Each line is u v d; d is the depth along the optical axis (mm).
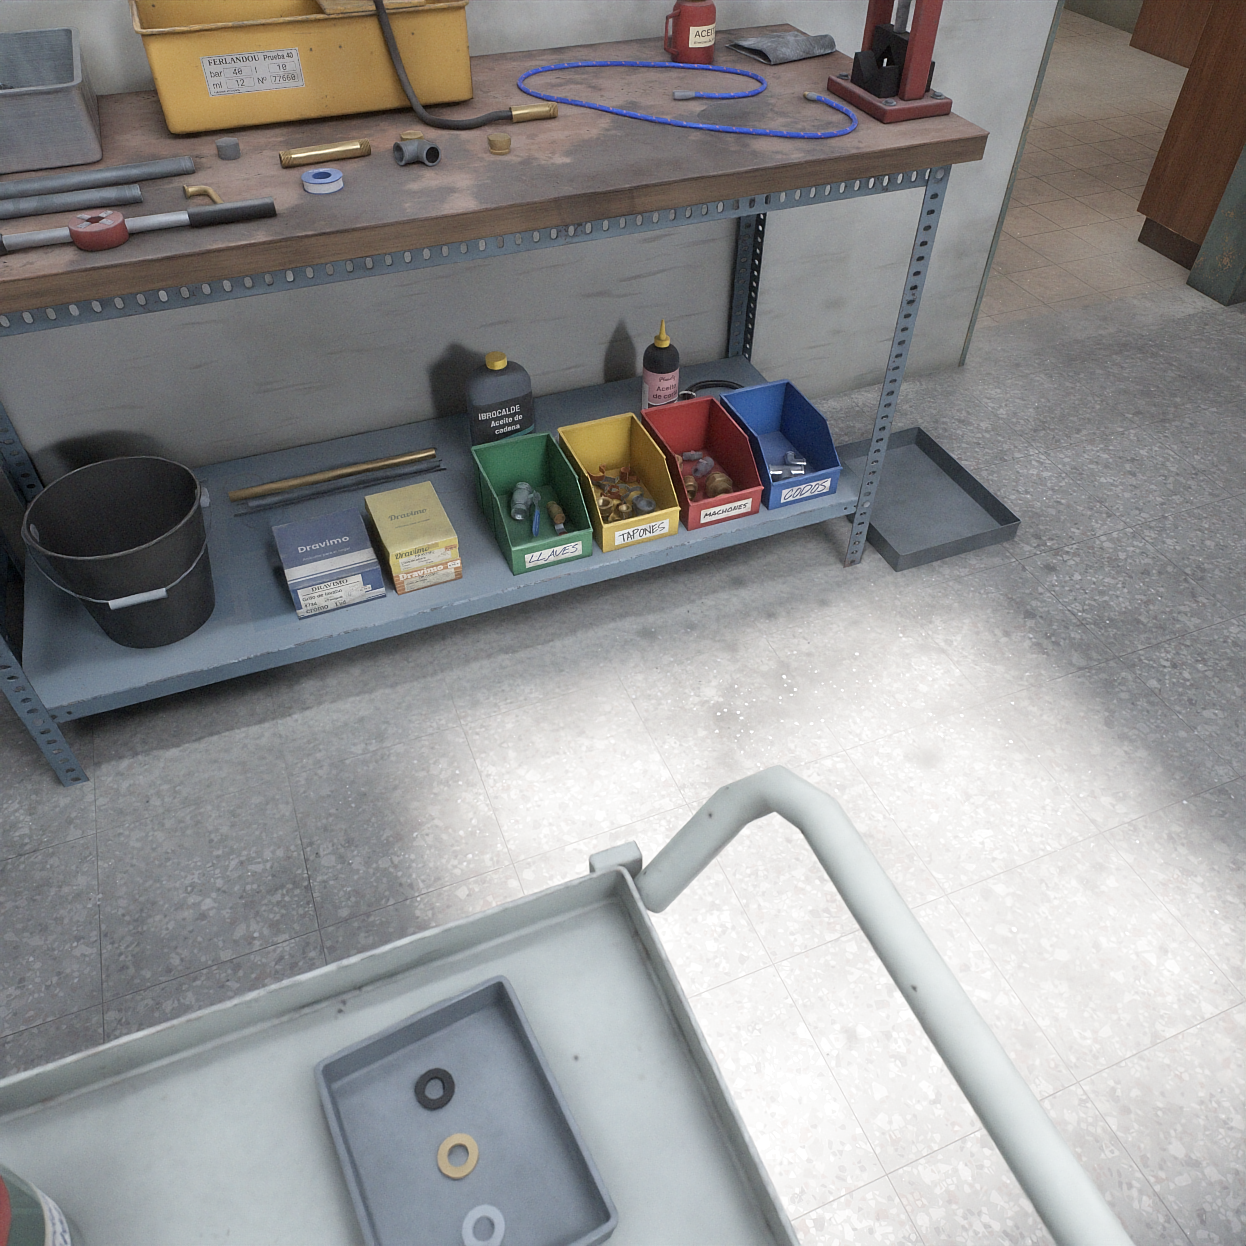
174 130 1393
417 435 2084
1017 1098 397
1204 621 1973
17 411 1805
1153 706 1813
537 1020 540
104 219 1157
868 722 1778
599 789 1668
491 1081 516
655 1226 471
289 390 1978
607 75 1639
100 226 1147
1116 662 1890
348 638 1683
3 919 1488
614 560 1810
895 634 1936
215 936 1472
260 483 1960
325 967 529
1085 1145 1282
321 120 1472
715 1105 508
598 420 1908
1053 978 1441
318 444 2057
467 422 2121
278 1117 504
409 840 1593
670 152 1397
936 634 1938
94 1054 496
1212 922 1508
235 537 1843
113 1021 1381
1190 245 3052
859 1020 1394
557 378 2199
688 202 1360
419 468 1984
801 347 2406
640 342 2220
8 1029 1371
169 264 1159
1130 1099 1323
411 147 1338
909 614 1976
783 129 1468
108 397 1851
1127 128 3975
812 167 1397
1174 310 2893
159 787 1660
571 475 1801
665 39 1639
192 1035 519
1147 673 1871
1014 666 1879
